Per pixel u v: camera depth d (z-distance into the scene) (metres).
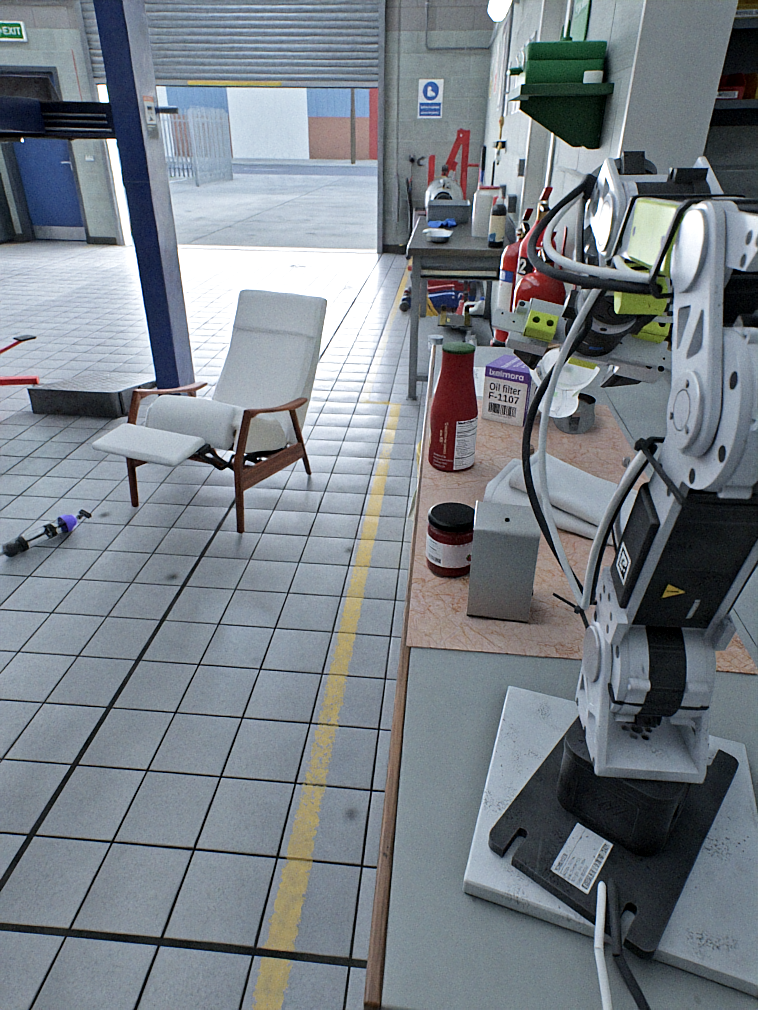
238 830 1.617
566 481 1.006
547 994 0.460
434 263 3.841
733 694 0.702
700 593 0.444
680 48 1.398
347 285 7.383
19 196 9.591
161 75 8.619
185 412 2.780
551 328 0.680
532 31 3.610
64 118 3.040
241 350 3.285
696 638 0.475
